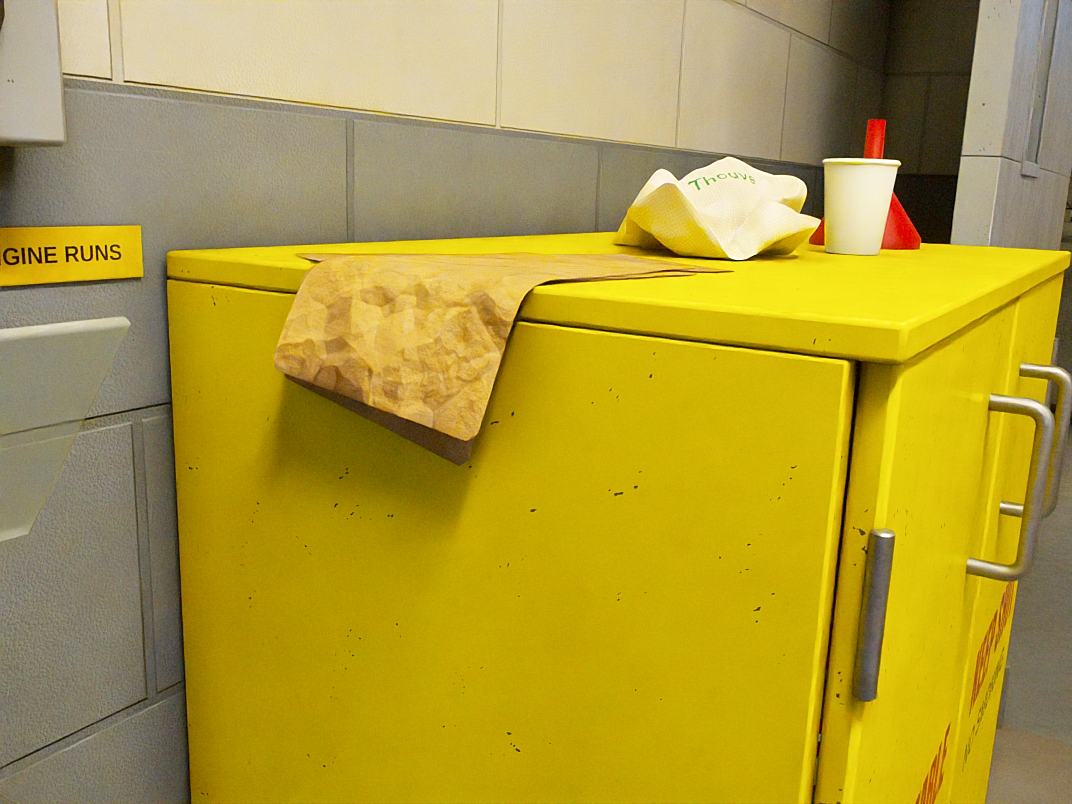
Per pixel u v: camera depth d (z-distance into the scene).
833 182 0.852
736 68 1.403
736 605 0.465
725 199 0.763
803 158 1.711
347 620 0.605
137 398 0.642
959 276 0.662
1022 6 1.113
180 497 0.670
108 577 0.643
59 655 0.621
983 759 1.090
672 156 1.267
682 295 0.479
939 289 0.560
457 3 0.859
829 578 0.444
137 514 0.655
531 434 0.510
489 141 0.928
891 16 2.061
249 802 0.687
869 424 0.430
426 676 0.578
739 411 0.448
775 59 1.528
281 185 0.719
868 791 0.499
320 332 0.540
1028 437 0.984
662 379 0.465
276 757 0.663
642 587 0.490
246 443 0.626
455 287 0.511
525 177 0.988
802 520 0.440
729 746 0.479
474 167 0.914
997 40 1.122
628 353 0.472
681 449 0.466
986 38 1.127
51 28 0.508
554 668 0.527
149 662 0.681
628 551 0.491
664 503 0.476
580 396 0.490
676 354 0.459
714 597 0.470
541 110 0.995
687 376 0.458
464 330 0.500
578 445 0.496
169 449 0.669
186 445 0.658
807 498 0.438
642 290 0.496
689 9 1.247
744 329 0.440
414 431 0.531
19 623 0.595
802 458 0.436
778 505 0.445
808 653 0.450
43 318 0.580
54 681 0.620
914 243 0.987
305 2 0.713
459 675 0.564
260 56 0.686
